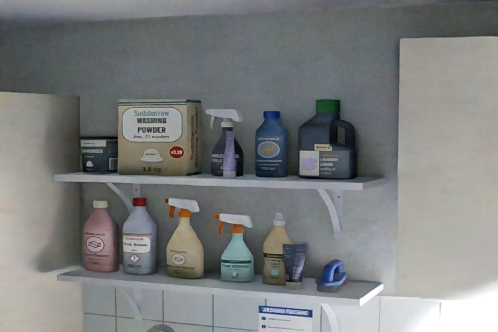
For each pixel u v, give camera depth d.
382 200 2.128
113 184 2.259
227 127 2.141
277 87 2.211
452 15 2.027
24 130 2.208
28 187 2.232
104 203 2.299
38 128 2.263
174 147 2.161
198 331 2.349
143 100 2.180
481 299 1.745
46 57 2.476
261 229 2.258
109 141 2.267
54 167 2.337
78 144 2.441
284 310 2.244
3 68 2.538
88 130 2.439
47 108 2.297
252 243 2.271
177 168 2.163
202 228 2.324
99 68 2.410
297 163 2.206
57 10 2.179
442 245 1.768
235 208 2.282
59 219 2.366
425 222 1.778
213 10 2.198
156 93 2.347
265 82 2.223
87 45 2.420
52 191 2.332
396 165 2.108
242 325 2.297
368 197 2.142
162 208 2.366
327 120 2.031
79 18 2.350
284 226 2.233
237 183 2.033
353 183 1.924
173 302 2.372
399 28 2.079
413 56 1.761
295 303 2.234
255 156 2.126
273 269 2.109
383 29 2.094
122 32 2.373
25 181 2.220
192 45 2.294
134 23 2.357
